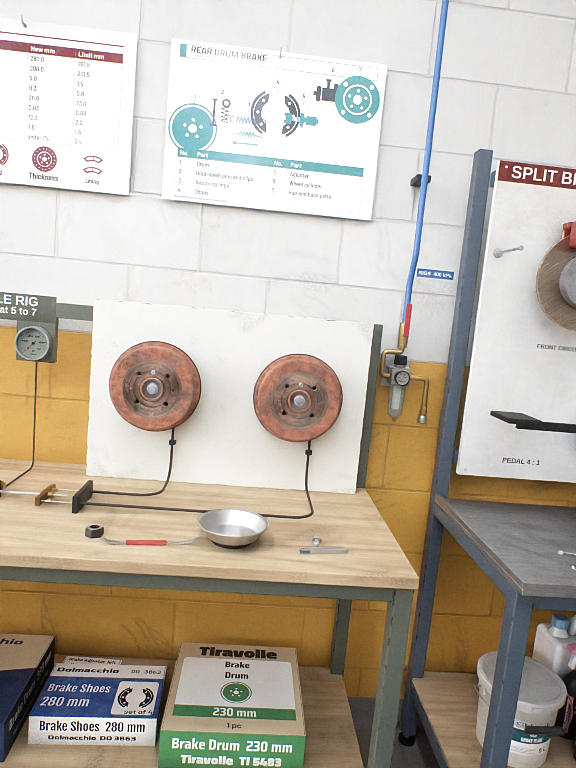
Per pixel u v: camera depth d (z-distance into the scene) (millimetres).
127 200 1532
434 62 1533
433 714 1538
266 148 1523
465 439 1547
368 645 1754
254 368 1475
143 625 1699
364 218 1563
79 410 1600
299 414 1402
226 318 1453
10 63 1455
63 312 1443
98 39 1461
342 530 1270
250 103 1505
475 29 1528
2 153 1482
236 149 1518
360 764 1341
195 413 1481
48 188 1515
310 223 1570
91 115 1484
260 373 1477
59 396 1591
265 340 1467
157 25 1477
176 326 1447
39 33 1450
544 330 1519
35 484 1382
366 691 1775
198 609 1703
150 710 1354
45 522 1162
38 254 1536
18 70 1458
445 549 1727
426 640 1677
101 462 1483
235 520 1213
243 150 1520
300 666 1696
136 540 1102
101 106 1483
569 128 1579
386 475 1683
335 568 1075
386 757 1136
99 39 1461
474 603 1758
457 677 1711
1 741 1243
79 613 1681
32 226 1525
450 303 1625
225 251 1566
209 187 1527
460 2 1516
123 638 1701
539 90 1560
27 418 1594
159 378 1368
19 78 1461
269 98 1507
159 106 1504
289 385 1390
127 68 1474
